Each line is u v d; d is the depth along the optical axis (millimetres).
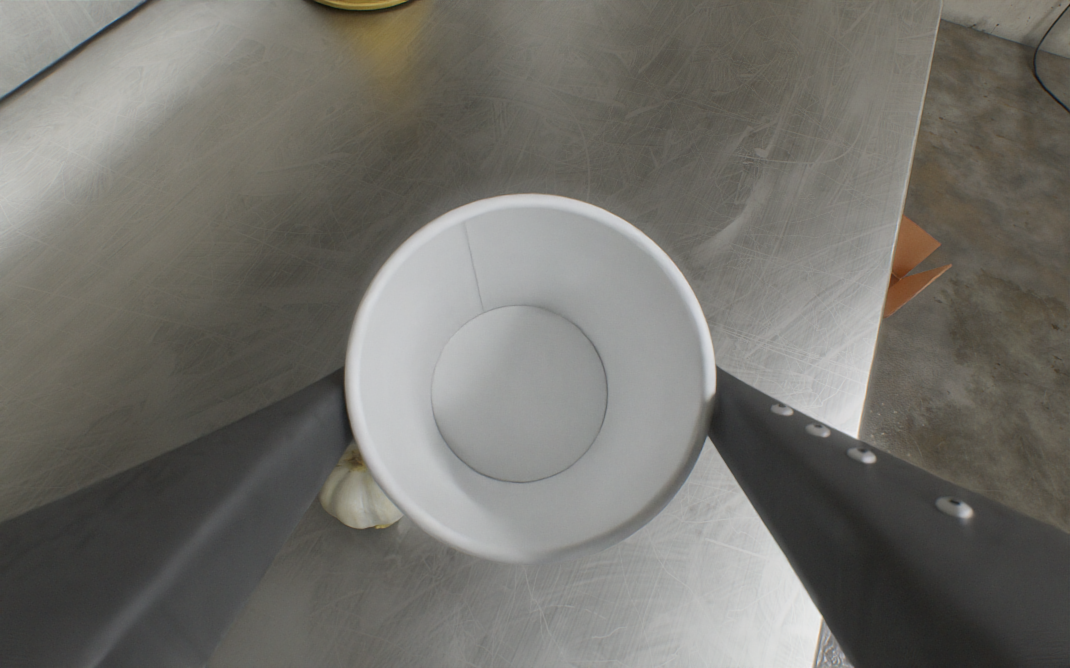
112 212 349
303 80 416
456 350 170
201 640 60
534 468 165
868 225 380
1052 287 1514
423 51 441
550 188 379
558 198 111
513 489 155
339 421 103
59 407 288
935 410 1316
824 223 379
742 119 424
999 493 1228
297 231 350
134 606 52
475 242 122
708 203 381
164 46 426
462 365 169
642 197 380
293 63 425
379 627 249
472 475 157
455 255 123
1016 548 58
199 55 423
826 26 489
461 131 401
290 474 82
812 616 261
